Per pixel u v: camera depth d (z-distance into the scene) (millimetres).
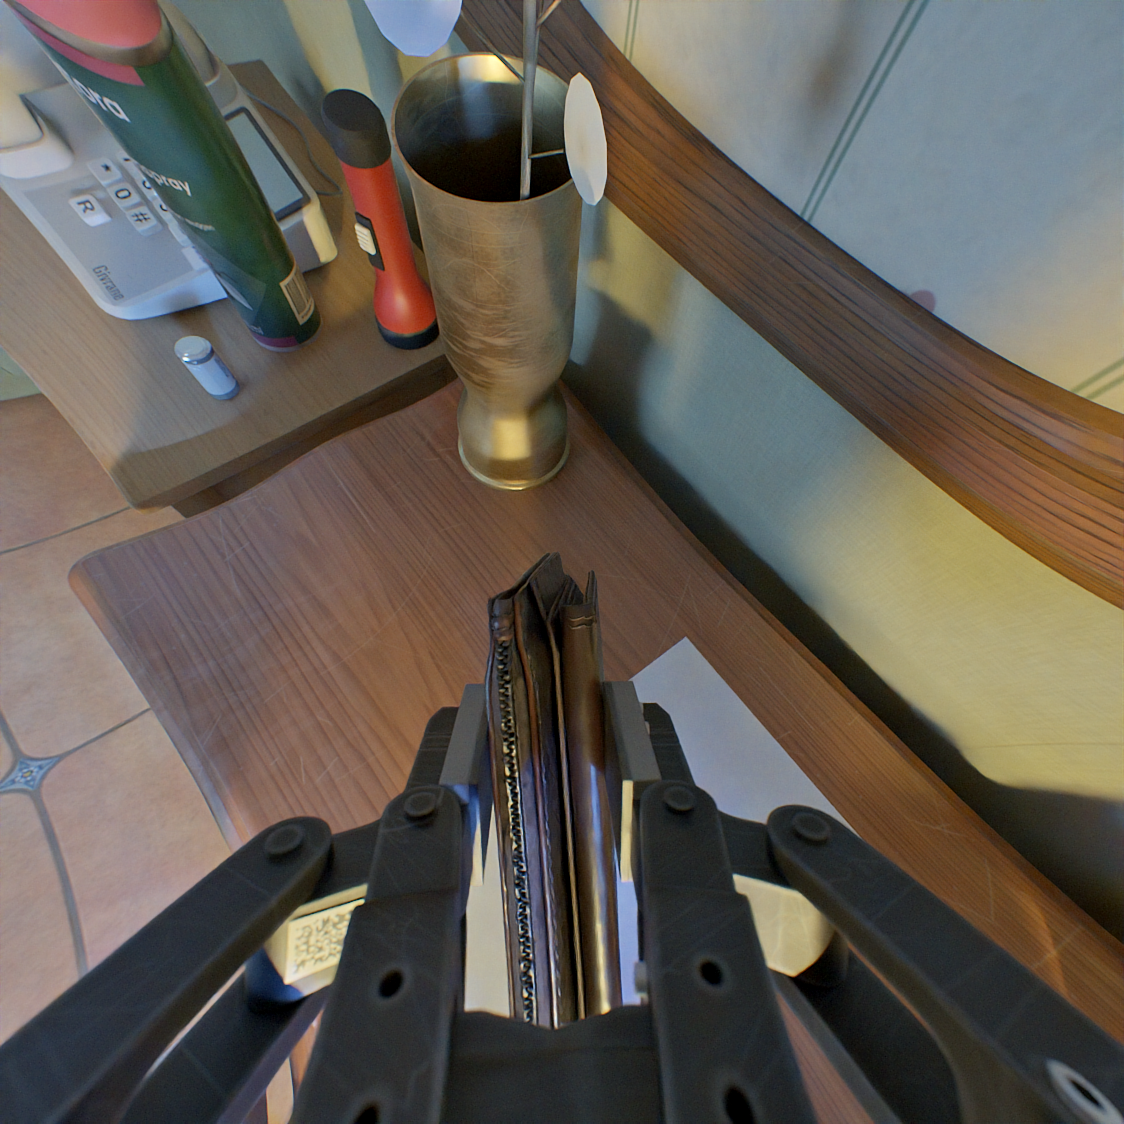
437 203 255
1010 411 247
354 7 529
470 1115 59
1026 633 308
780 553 434
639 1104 60
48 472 1352
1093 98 210
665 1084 55
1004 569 296
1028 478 249
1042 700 327
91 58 386
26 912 1041
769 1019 60
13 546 1280
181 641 399
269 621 406
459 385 496
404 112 270
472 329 314
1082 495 241
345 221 627
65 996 73
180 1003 70
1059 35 211
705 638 413
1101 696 304
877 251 260
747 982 62
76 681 1172
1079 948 355
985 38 220
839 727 391
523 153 234
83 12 376
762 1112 55
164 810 1085
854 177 255
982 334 247
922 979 70
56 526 1301
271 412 526
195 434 513
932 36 227
